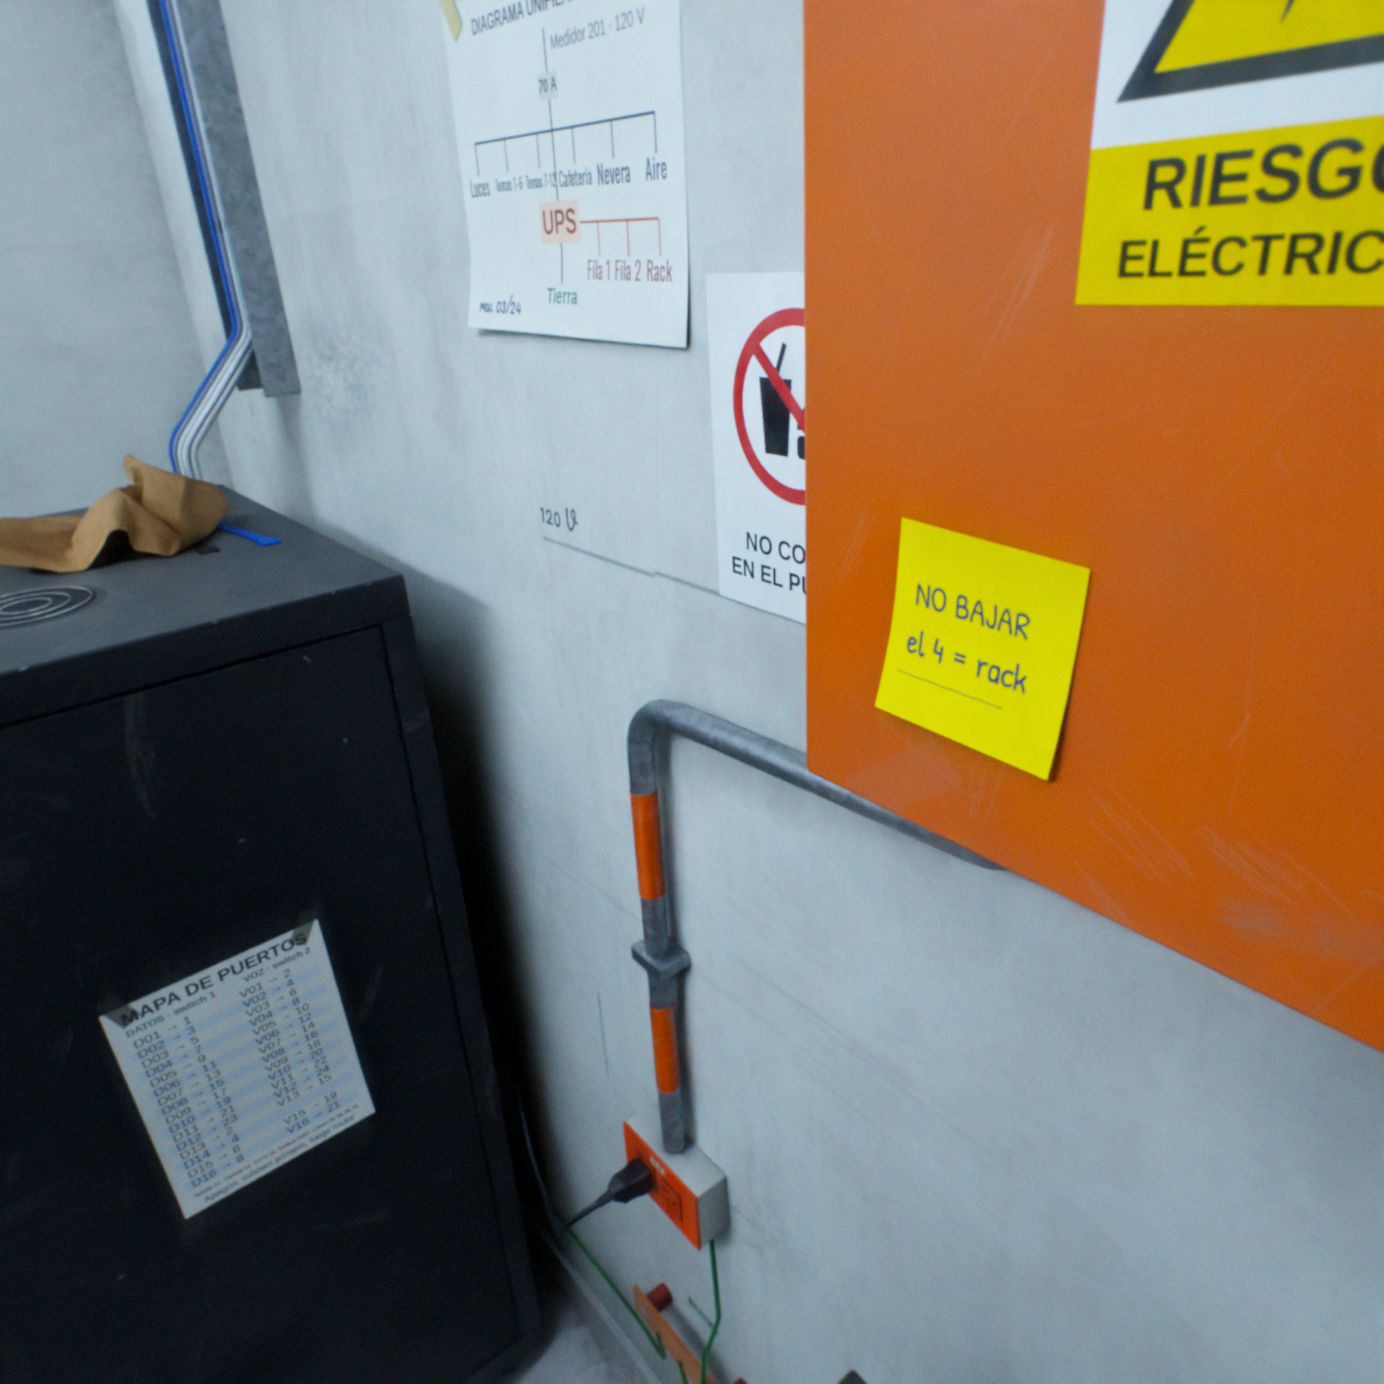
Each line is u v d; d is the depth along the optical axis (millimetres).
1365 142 222
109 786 787
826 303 359
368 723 913
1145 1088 506
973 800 376
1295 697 271
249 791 861
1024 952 543
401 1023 1039
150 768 803
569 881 1009
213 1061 914
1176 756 304
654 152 582
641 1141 963
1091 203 273
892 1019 655
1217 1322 515
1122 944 490
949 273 315
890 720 398
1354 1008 284
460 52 710
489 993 1338
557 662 881
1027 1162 593
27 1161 834
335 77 877
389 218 877
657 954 843
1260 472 260
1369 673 254
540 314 719
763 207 529
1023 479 317
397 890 987
